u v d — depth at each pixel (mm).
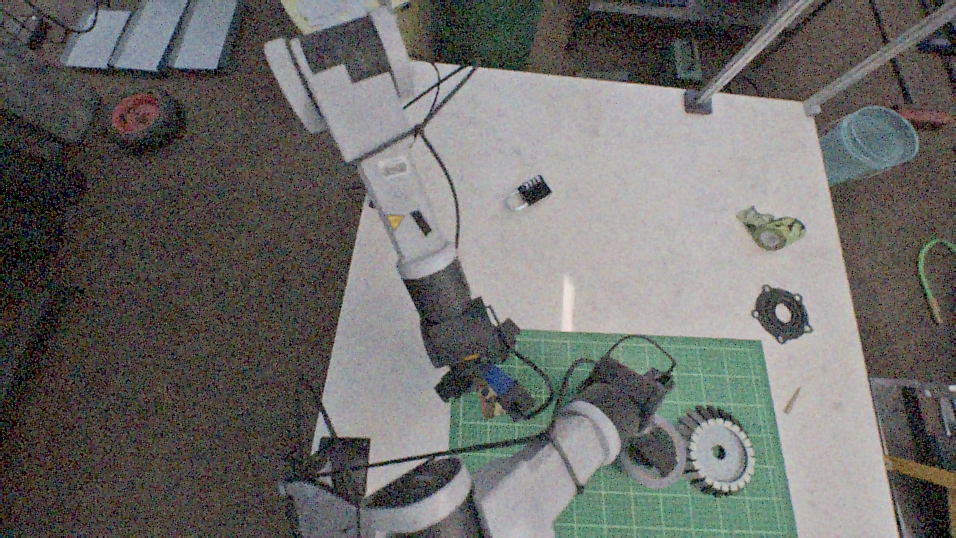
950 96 1753
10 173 1271
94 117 1643
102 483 1215
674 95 697
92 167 1568
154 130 1521
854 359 555
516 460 227
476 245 601
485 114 678
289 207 1525
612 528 482
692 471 492
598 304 574
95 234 1477
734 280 589
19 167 1291
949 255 1505
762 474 504
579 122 675
